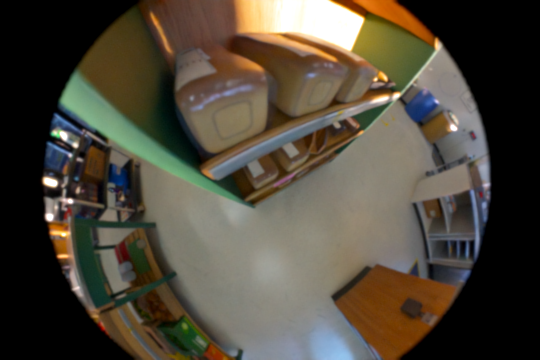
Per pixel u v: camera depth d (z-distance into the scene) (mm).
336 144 580
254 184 443
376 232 892
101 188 487
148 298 468
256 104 119
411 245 798
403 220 907
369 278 628
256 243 892
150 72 72
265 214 960
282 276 811
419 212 857
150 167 1077
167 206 958
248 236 908
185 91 75
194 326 482
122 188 843
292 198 998
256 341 559
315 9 125
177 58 110
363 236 889
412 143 1274
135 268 601
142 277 584
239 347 511
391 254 803
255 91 101
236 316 672
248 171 420
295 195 1005
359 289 597
